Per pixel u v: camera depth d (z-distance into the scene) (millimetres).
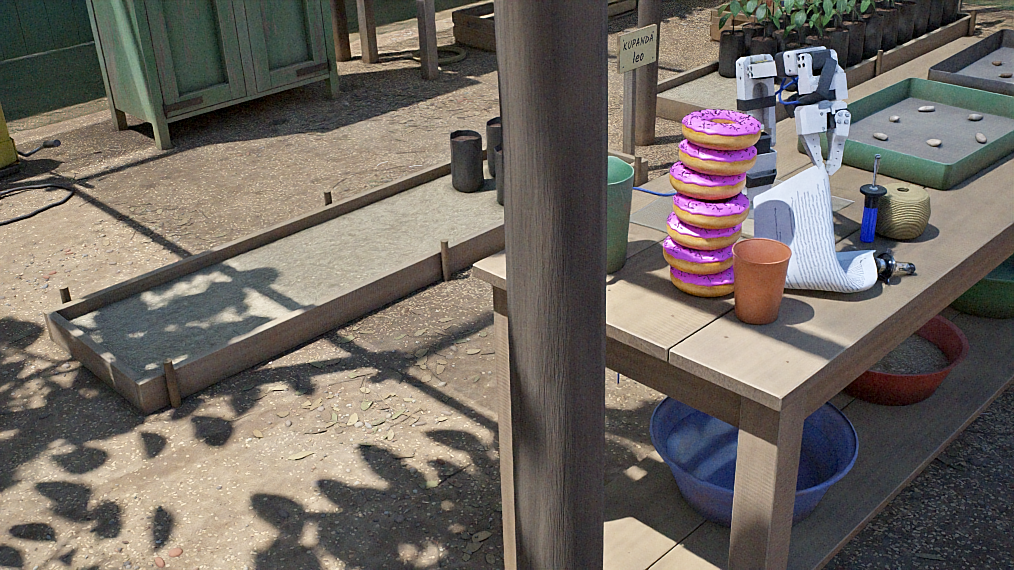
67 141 4421
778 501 1387
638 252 1634
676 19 5844
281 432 2486
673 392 1464
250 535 2165
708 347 1371
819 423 1935
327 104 4729
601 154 766
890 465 1966
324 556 2101
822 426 1927
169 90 4213
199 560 2105
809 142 1469
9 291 3200
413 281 3077
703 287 1472
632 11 6010
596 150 756
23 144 4409
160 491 2306
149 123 4590
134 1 3998
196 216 3655
